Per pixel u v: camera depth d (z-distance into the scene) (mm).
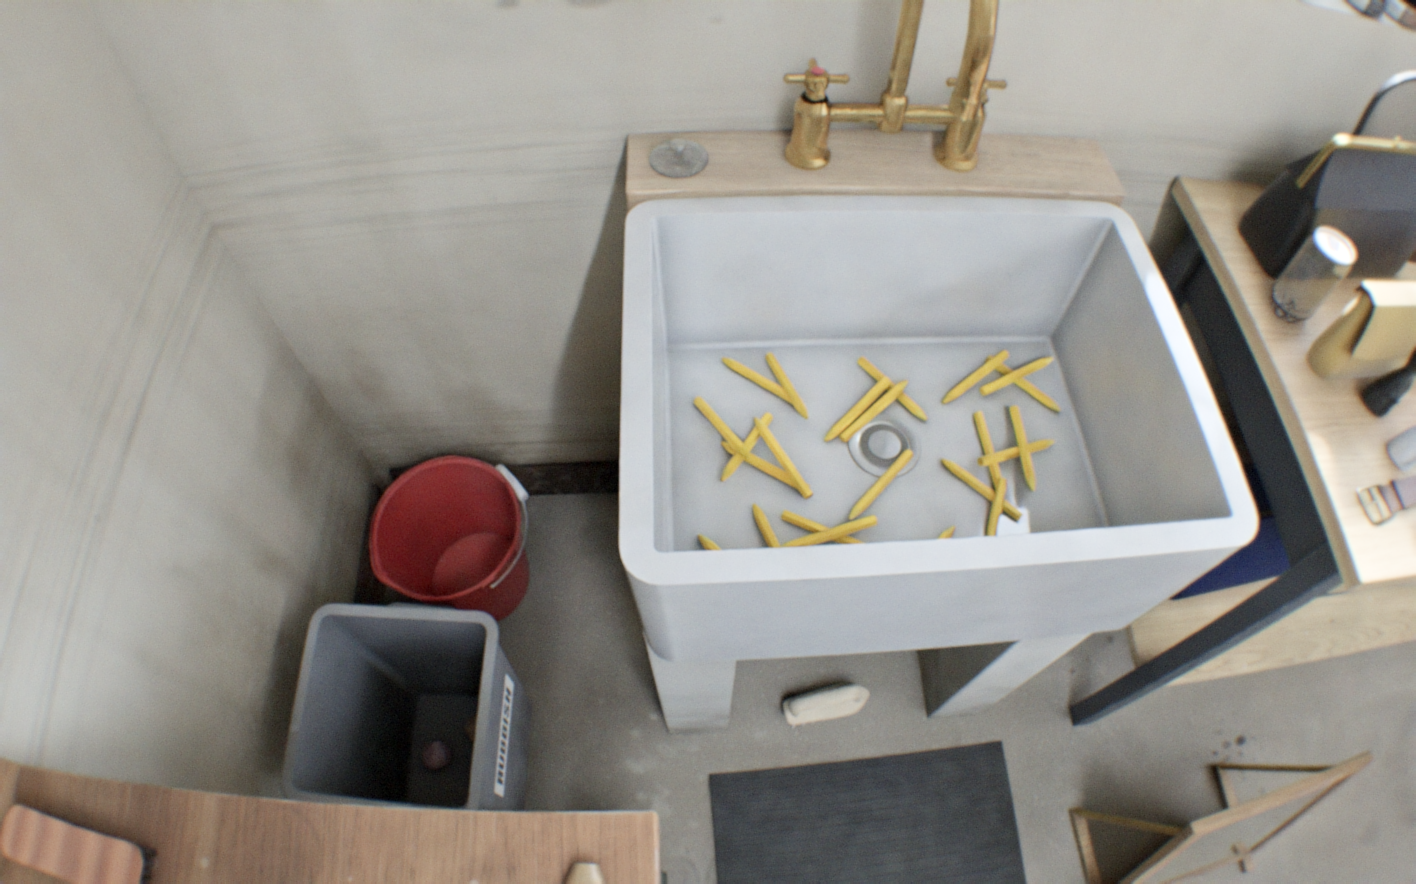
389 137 898
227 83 799
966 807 1348
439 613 1122
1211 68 818
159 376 872
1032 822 1331
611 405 1428
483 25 780
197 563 941
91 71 698
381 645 1230
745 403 1003
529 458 1579
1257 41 776
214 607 973
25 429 636
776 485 944
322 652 1114
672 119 906
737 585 649
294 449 1240
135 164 801
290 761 1005
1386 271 862
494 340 1252
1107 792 1350
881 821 1340
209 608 960
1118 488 882
